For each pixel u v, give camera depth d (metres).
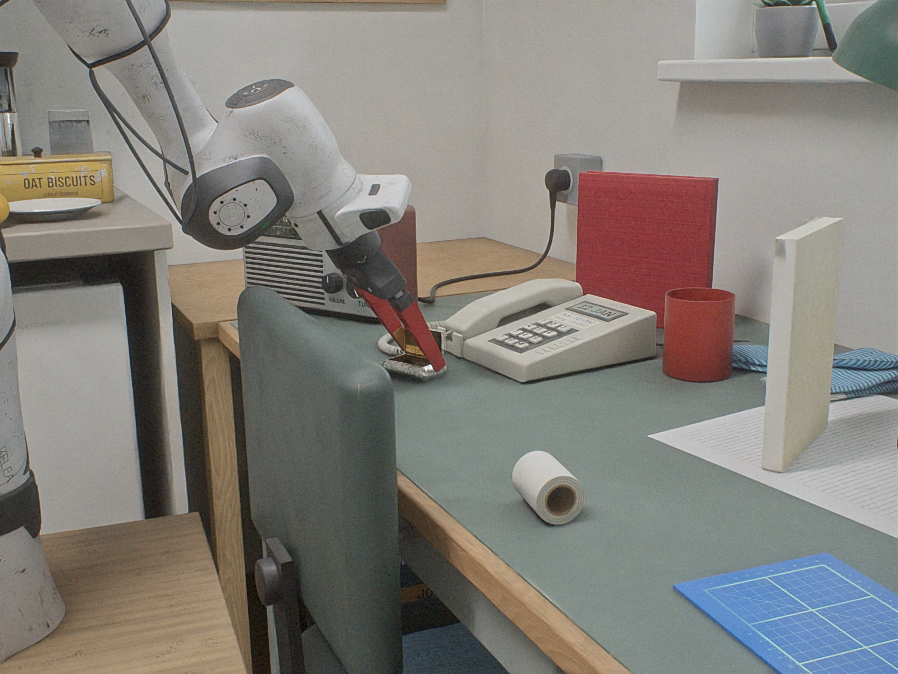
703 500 0.882
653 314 1.289
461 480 0.933
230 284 1.811
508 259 2.001
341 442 0.799
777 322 0.904
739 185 1.516
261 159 1.045
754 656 0.649
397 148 2.149
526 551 0.795
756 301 1.513
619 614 0.701
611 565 0.770
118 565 1.084
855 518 0.840
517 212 2.135
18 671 0.895
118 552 1.114
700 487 0.909
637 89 1.712
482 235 2.276
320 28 2.028
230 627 0.960
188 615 0.982
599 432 1.049
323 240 1.114
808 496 0.884
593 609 0.708
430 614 1.262
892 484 0.906
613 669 0.640
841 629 0.673
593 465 0.963
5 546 0.916
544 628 0.703
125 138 1.018
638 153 1.731
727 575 0.746
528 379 1.209
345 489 0.807
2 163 1.563
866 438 1.018
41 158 1.599
